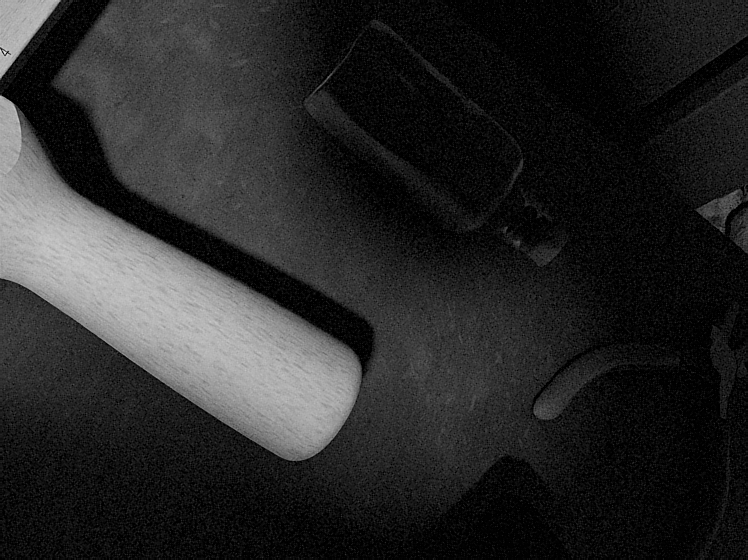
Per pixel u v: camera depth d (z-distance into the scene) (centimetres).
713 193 94.0
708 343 40.8
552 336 37.6
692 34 87.3
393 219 35.7
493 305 36.6
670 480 38.0
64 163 29.9
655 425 38.6
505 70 41.8
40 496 26.0
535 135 41.2
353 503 30.7
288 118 34.9
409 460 32.3
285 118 34.9
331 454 30.9
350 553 30.0
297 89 35.6
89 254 25.4
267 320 26.9
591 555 34.7
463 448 33.6
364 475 31.3
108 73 31.9
